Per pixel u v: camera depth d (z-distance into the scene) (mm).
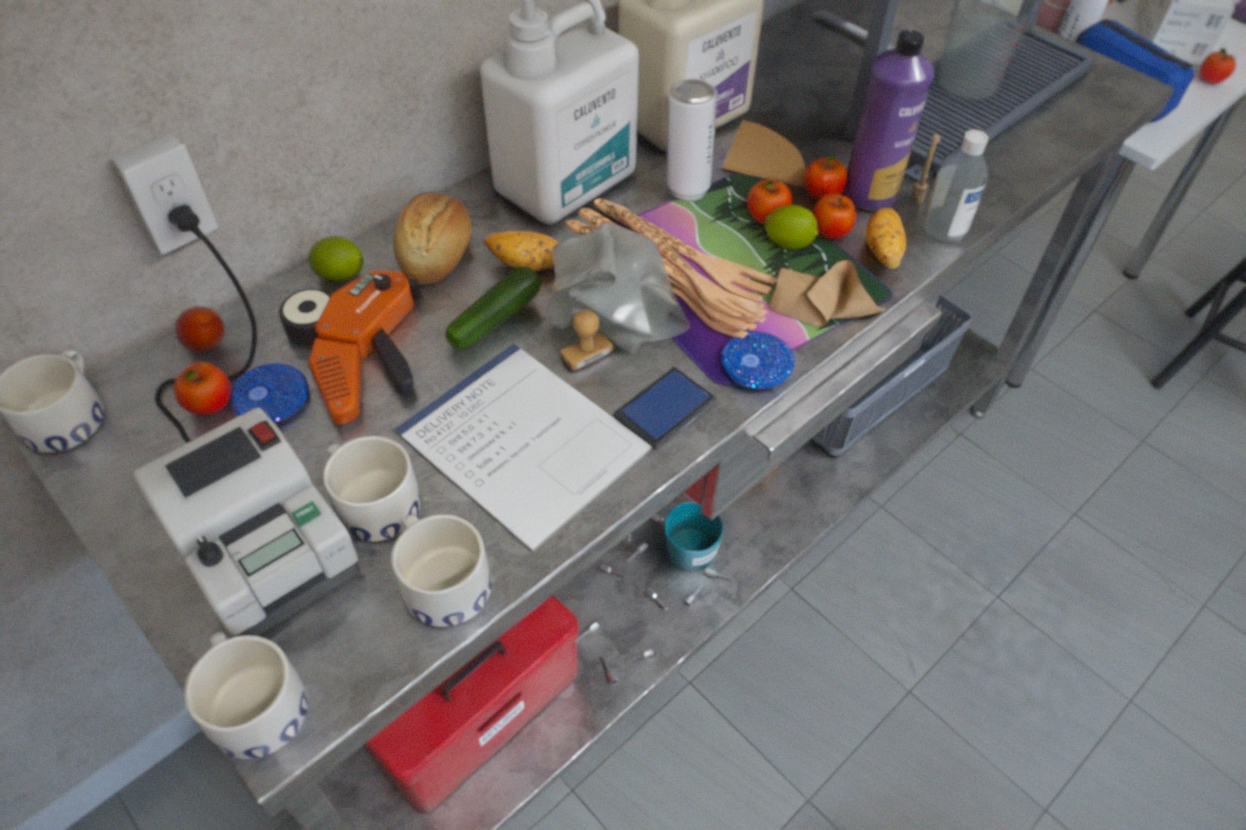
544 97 1208
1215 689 1903
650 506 1103
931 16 1748
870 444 2017
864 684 1899
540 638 1519
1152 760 1814
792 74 1624
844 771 1793
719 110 1482
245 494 946
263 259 1287
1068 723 1856
